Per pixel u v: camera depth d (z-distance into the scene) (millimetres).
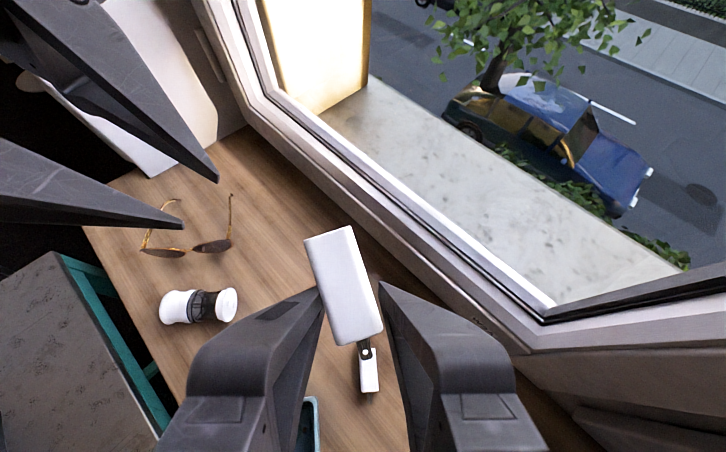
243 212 497
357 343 125
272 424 68
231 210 499
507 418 59
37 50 94
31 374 378
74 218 93
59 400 364
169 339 391
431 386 95
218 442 54
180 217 490
